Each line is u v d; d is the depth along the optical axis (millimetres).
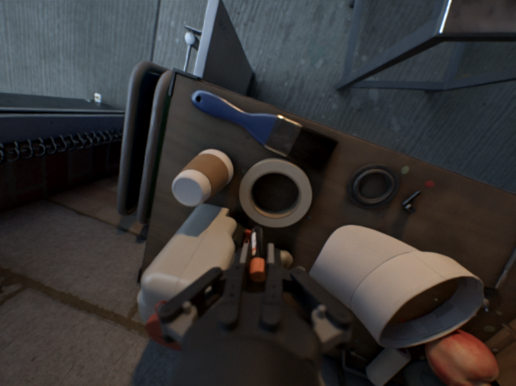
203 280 171
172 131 343
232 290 152
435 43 368
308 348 115
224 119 312
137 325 401
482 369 315
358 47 992
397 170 309
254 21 1022
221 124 326
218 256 260
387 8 928
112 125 802
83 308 397
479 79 719
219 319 127
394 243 321
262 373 82
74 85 1275
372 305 294
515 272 333
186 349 119
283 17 998
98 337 365
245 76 909
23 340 331
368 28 962
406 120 1062
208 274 178
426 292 370
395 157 303
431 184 308
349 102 1075
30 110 554
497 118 1001
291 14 989
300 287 165
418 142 1088
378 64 550
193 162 279
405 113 1053
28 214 550
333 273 335
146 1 1065
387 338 350
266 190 352
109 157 807
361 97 1059
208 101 304
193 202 259
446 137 1061
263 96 1130
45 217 559
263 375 82
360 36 977
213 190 271
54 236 516
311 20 985
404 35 951
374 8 935
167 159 361
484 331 378
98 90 1262
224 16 411
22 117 521
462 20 317
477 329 379
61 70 1256
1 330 333
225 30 445
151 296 225
